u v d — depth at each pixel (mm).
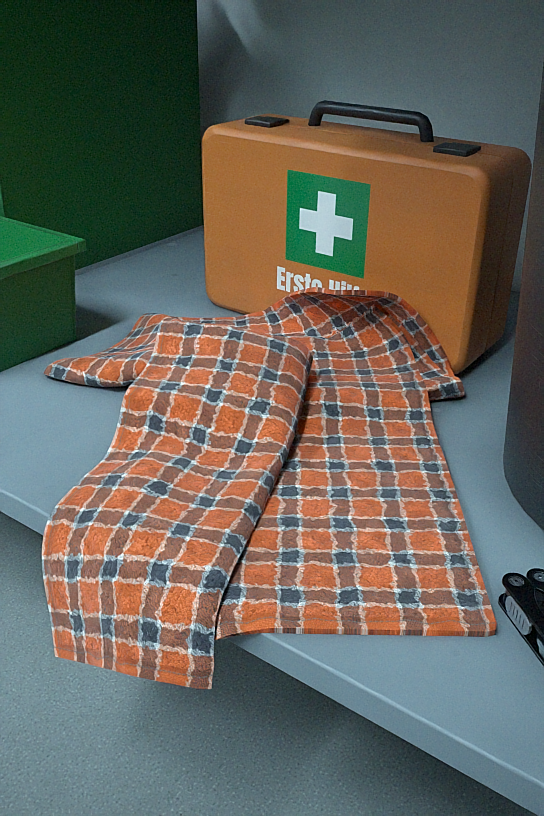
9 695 598
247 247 715
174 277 839
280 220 682
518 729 351
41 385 625
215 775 542
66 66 752
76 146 789
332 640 395
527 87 756
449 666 382
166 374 553
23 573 715
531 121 766
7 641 644
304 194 656
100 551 443
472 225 582
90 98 786
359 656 386
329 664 382
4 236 706
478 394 622
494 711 359
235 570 431
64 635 464
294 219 672
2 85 703
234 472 500
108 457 522
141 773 542
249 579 425
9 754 553
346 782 538
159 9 824
